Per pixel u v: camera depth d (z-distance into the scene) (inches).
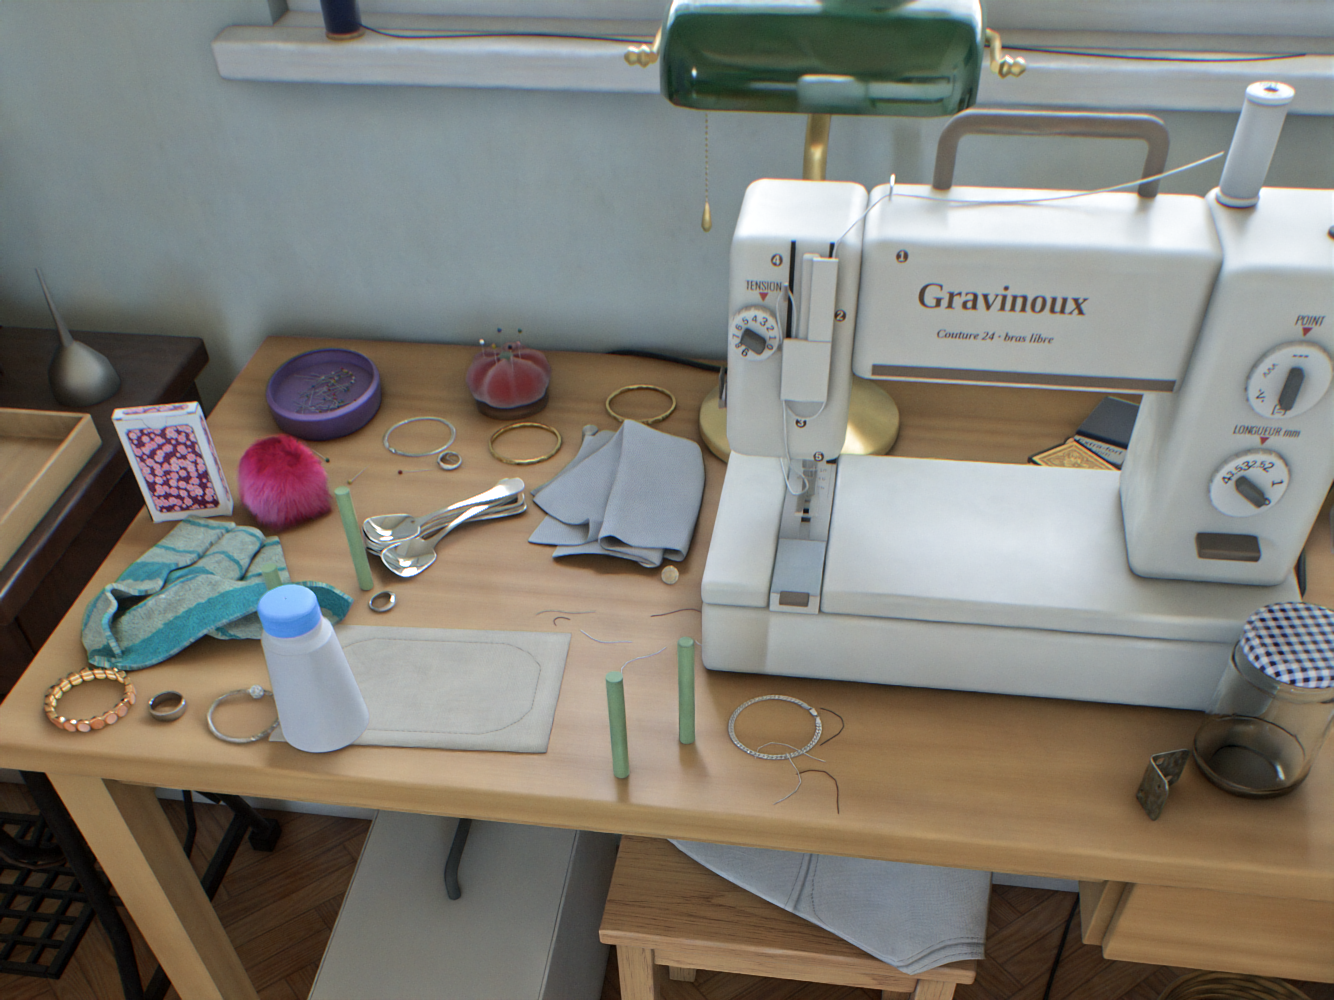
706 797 32.70
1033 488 35.34
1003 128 27.77
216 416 45.14
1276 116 26.51
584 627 37.18
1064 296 27.68
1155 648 32.44
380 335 48.65
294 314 48.51
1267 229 27.32
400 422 44.52
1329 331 26.86
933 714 34.48
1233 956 34.28
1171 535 31.28
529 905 51.05
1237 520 30.69
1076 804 32.24
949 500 35.07
